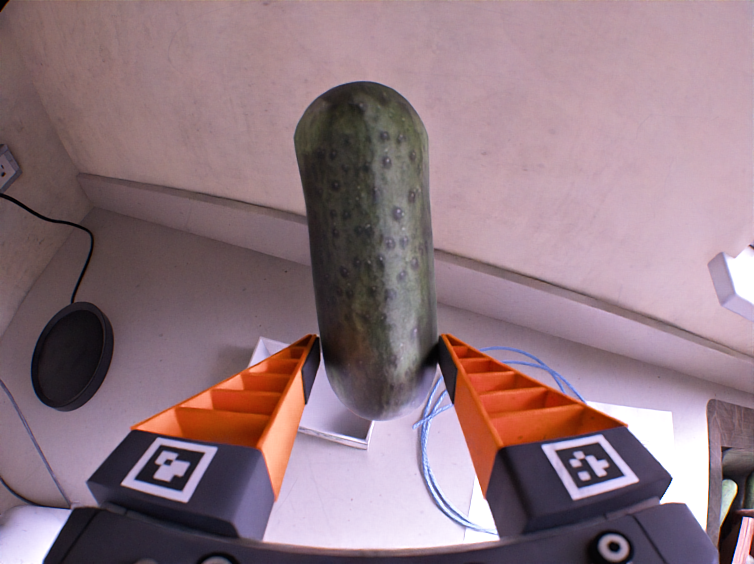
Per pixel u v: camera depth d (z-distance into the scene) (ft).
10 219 1.159
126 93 1.023
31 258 1.390
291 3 0.681
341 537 1.004
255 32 0.769
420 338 0.419
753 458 1.188
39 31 0.702
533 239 1.160
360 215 0.355
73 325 1.272
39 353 1.158
